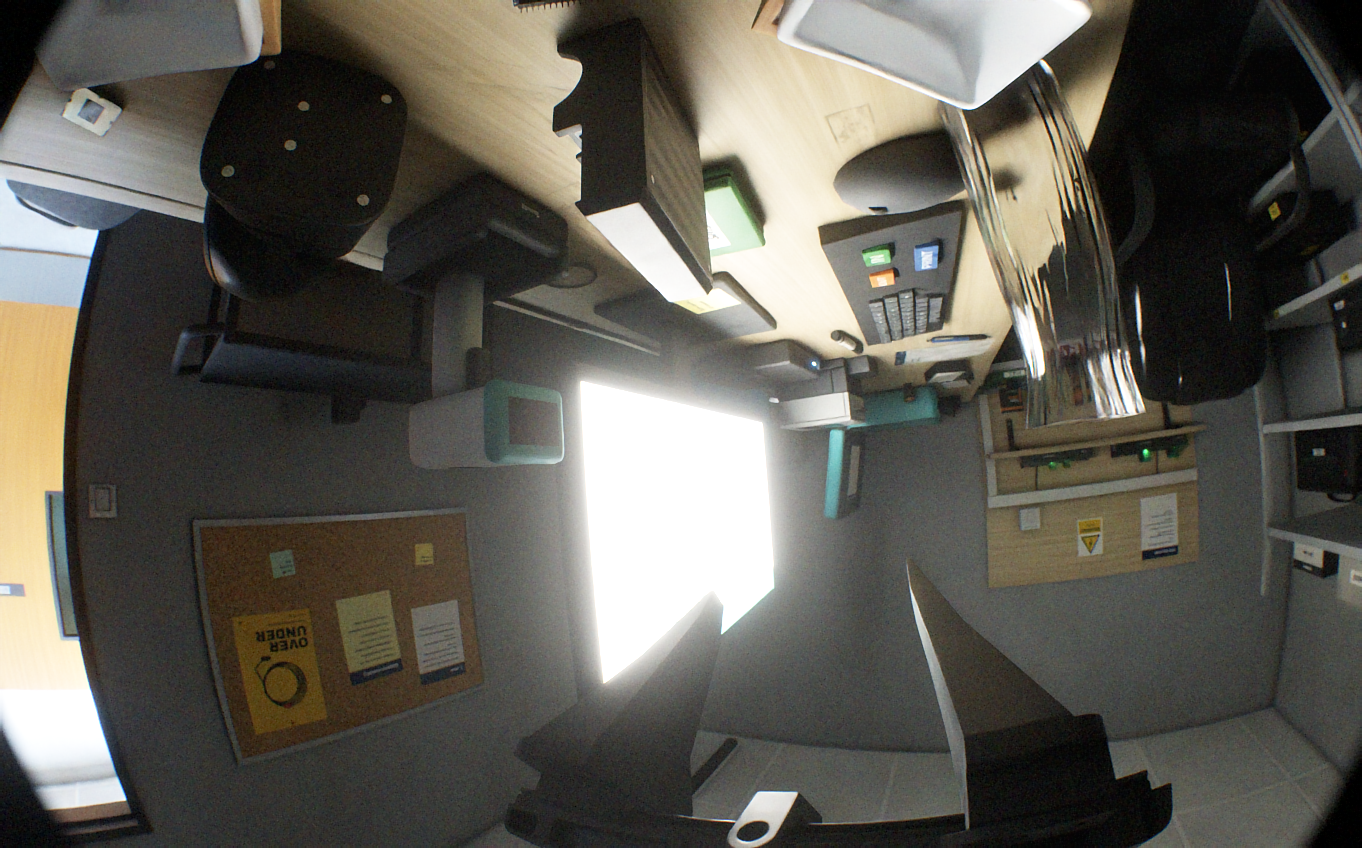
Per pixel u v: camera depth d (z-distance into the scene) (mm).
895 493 2106
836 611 2190
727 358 848
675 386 617
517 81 216
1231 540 1281
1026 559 1780
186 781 656
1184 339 928
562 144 278
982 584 1875
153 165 169
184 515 888
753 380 920
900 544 2075
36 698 638
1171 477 1450
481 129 250
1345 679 541
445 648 1594
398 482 1565
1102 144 1356
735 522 681
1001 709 73
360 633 1314
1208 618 1295
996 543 1854
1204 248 852
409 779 1316
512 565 1979
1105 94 202
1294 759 626
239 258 179
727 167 314
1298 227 646
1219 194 773
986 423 1898
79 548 582
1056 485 1743
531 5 158
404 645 1449
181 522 876
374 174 184
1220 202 811
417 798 1315
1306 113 477
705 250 266
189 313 937
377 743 1260
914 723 1940
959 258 483
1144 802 52
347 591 1308
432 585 1605
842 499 1534
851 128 276
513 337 2152
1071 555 1679
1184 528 1413
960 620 105
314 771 1030
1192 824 737
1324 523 695
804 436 2335
